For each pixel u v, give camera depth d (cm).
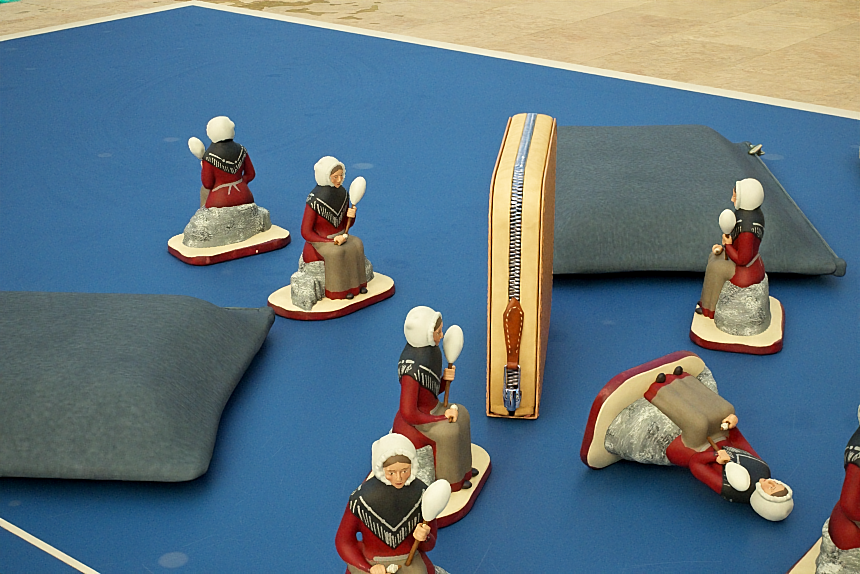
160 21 141.6
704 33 511.2
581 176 81.2
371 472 55.0
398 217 85.1
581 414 60.8
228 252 78.1
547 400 62.0
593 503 53.8
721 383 63.6
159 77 119.1
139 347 59.0
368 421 60.2
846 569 46.2
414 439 52.6
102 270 77.0
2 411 55.3
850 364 65.4
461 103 110.7
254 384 63.6
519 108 109.2
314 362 65.8
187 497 54.3
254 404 61.8
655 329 69.3
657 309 71.6
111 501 54.1
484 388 63.2
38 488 55.0
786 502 52.0
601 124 104.7
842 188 90.2
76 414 55.0
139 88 115.5
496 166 59.3
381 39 133.2
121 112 108.4
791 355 66.4
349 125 104.7
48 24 530.0
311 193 70.5
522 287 58.1
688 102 110.7
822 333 68.8
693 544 51.1
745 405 61.5
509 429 59.5
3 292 64.8
